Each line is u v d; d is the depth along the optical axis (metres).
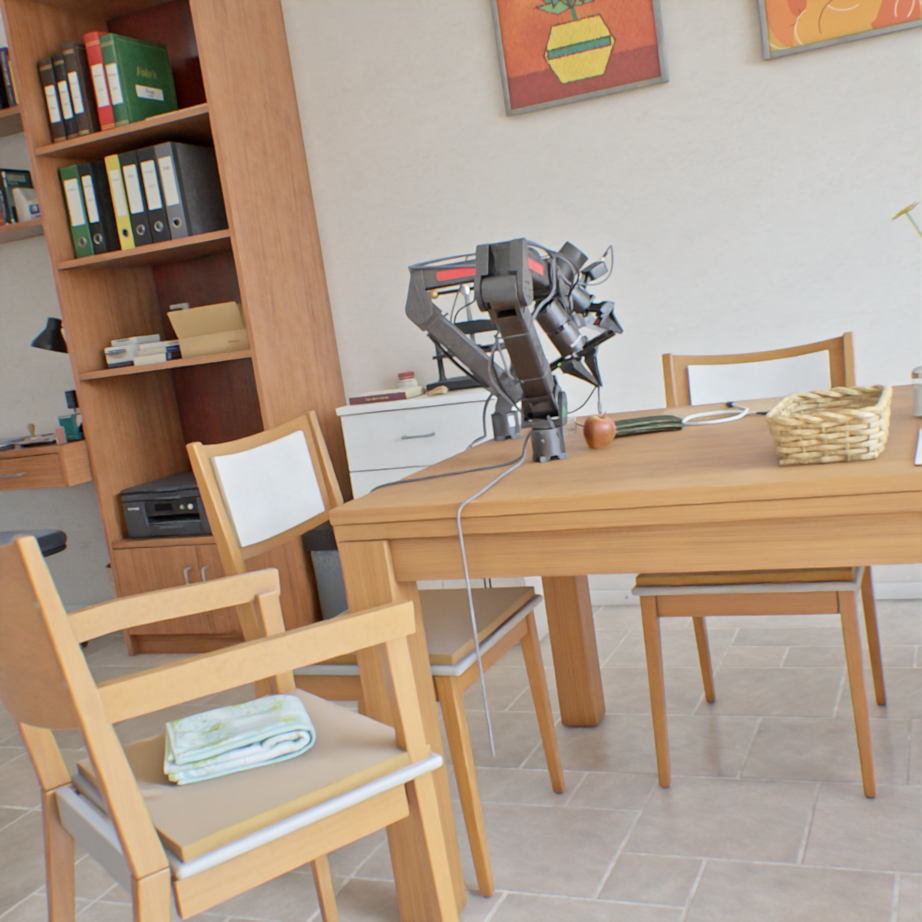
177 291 4.140
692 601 2.234
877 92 3.094
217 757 1.534
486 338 3.697
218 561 3.690
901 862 1.912
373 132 3.716
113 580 4.142
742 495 1.543
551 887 1.996
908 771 2.237
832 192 3.189
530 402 1.994
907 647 2.918
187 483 3.767
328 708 1.748
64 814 1.603
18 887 2.298
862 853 1.959
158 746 1.690
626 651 3.212
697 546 1.603
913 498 1.459
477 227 3.635
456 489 1.842
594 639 2.723
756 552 1.570
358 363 3.906
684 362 2.613
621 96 3.372
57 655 1.241
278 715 1.614
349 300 3.873
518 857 2.121
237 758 1.543
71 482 3.745
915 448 1.612
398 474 3.425
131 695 1.287
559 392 2.010
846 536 1.517
